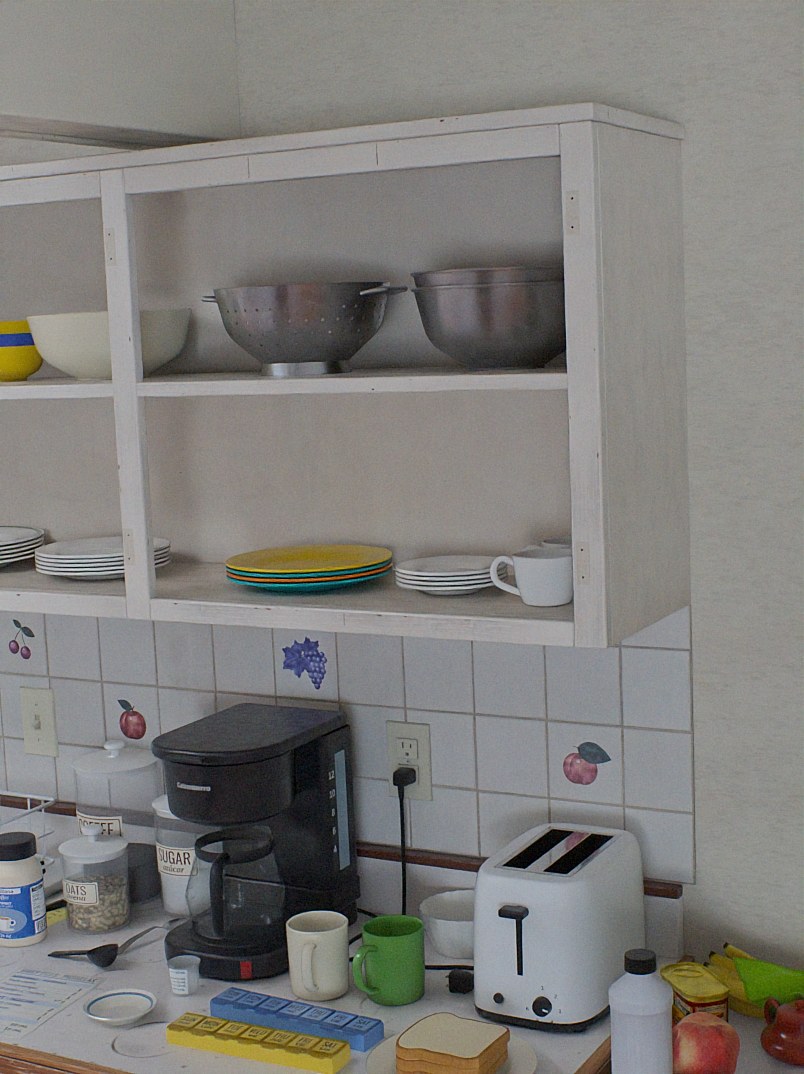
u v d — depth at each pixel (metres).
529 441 2.250
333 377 2.056
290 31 2.345
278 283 2.406
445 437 2.310
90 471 2.621
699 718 2.190
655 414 2.034
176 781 2.204
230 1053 1.984
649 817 2.238
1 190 2.246
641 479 1.997
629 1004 1.767
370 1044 1.992
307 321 2.127
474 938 2.057
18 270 2.636
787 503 2.094
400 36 2.263
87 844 2.415
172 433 2.534
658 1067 1.777
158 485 2.560
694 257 2.108
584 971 1.999
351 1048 1.990
